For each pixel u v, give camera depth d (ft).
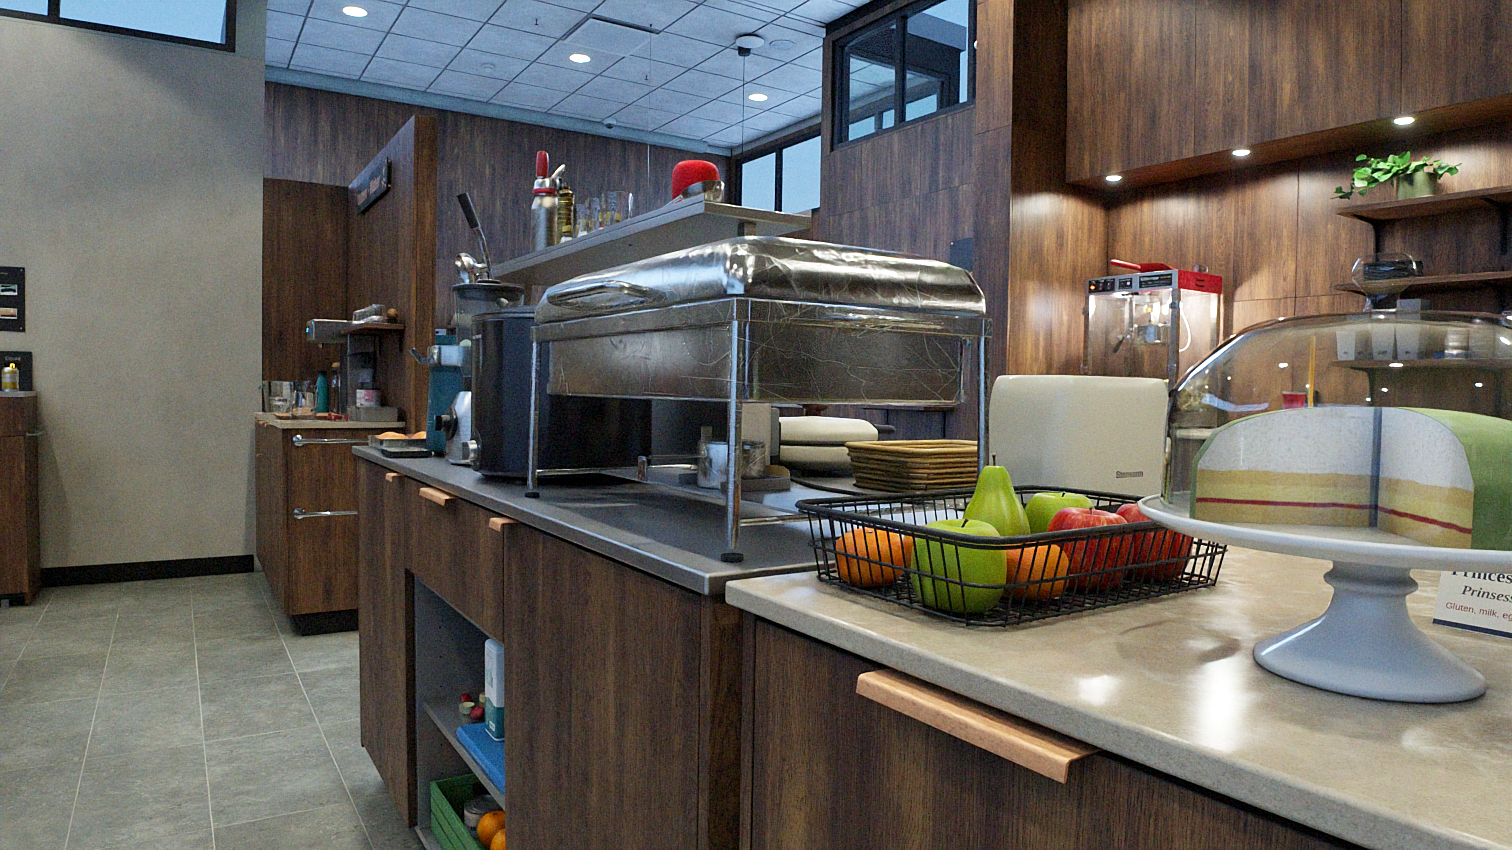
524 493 4.537
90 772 7.761
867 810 2.101
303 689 10.182
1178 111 13.347
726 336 2.951
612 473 4.450
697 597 2.766
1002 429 4.138
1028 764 1.598
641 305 3.352
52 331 14.580
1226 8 12.670
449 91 27.963
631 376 3.549
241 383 16.175
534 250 8.012
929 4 19.609
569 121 30.535
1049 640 1.977
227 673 10.638
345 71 26.067
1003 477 2.709
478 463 5.034
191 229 15.622
